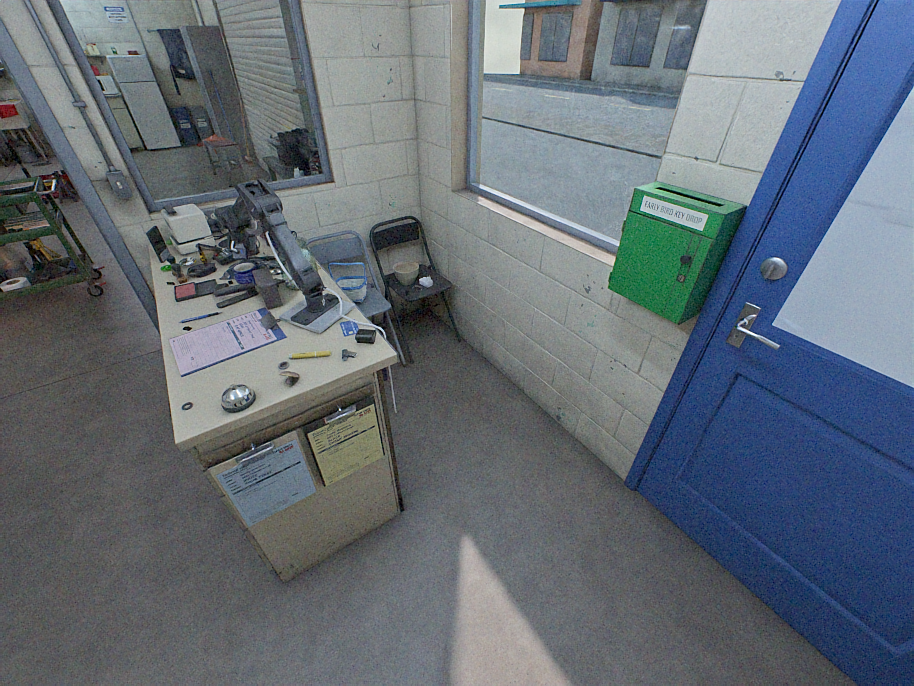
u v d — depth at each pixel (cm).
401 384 243.9
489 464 198.4
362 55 201.0
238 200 131.8
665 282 123.7
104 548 166.0
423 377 248.9
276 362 120.6
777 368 117.4
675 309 124.0
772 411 123.2
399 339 280.0
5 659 136.5
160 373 252.0
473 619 145.7
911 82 79.5
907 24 76.9
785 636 141.5
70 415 224.2
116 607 148.9
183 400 108.1
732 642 140.1
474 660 136.2
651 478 175.3
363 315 141.3
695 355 136.2
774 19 92.0
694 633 142.3
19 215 273.5
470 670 134.0
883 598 115.4
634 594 152.2
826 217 96.8
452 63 190.9
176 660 136.3
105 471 195.4
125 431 215.1
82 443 208.8
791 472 124.7
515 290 210.0
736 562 153.3
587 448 206.0
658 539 168.8
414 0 196.8
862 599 120.3
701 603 149.8
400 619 145.8
